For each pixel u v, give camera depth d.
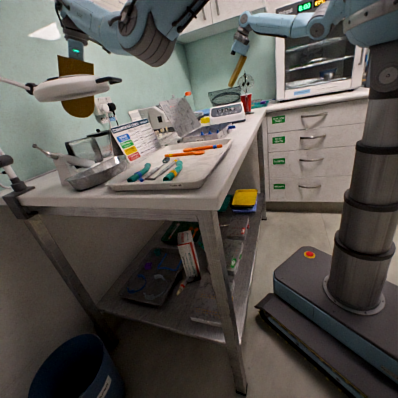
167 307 0.880
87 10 0.506
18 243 0.720
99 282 1.037
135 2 0.385
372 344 0.661
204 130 0.919
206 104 2.105
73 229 0.909
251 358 0.882
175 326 0.800
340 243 0.703
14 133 0.705
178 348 0.970
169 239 1.302
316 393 0.750
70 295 0.896
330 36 1.484
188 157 0.604
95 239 1.015
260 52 1.753
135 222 1.290
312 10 1.209
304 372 0.808
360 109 1.251
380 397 0.621
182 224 1.428
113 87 1.118
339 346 0.753
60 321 0.855
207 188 0.393
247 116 1.179
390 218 0.577
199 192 0.383
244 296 0.860
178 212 0.448
